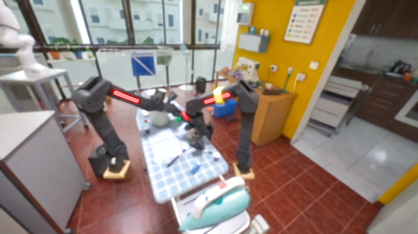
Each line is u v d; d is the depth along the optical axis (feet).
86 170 5.348
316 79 5.832
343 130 8.643
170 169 2.362
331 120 7.623
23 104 6.510
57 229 3.444
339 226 4.357
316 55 5.688
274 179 5.554
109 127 1.860
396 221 3.530
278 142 7.356
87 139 6.654
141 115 3.596
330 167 6.226
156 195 2.001
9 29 4.562
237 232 1.733
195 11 10.854
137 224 4.064
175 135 3.058
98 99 1.596
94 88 1.572
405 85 7.924
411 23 7.880
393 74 8.558
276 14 6.778
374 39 9.824
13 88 6.139
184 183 2.175
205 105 2.078
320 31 5.442
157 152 2.638
